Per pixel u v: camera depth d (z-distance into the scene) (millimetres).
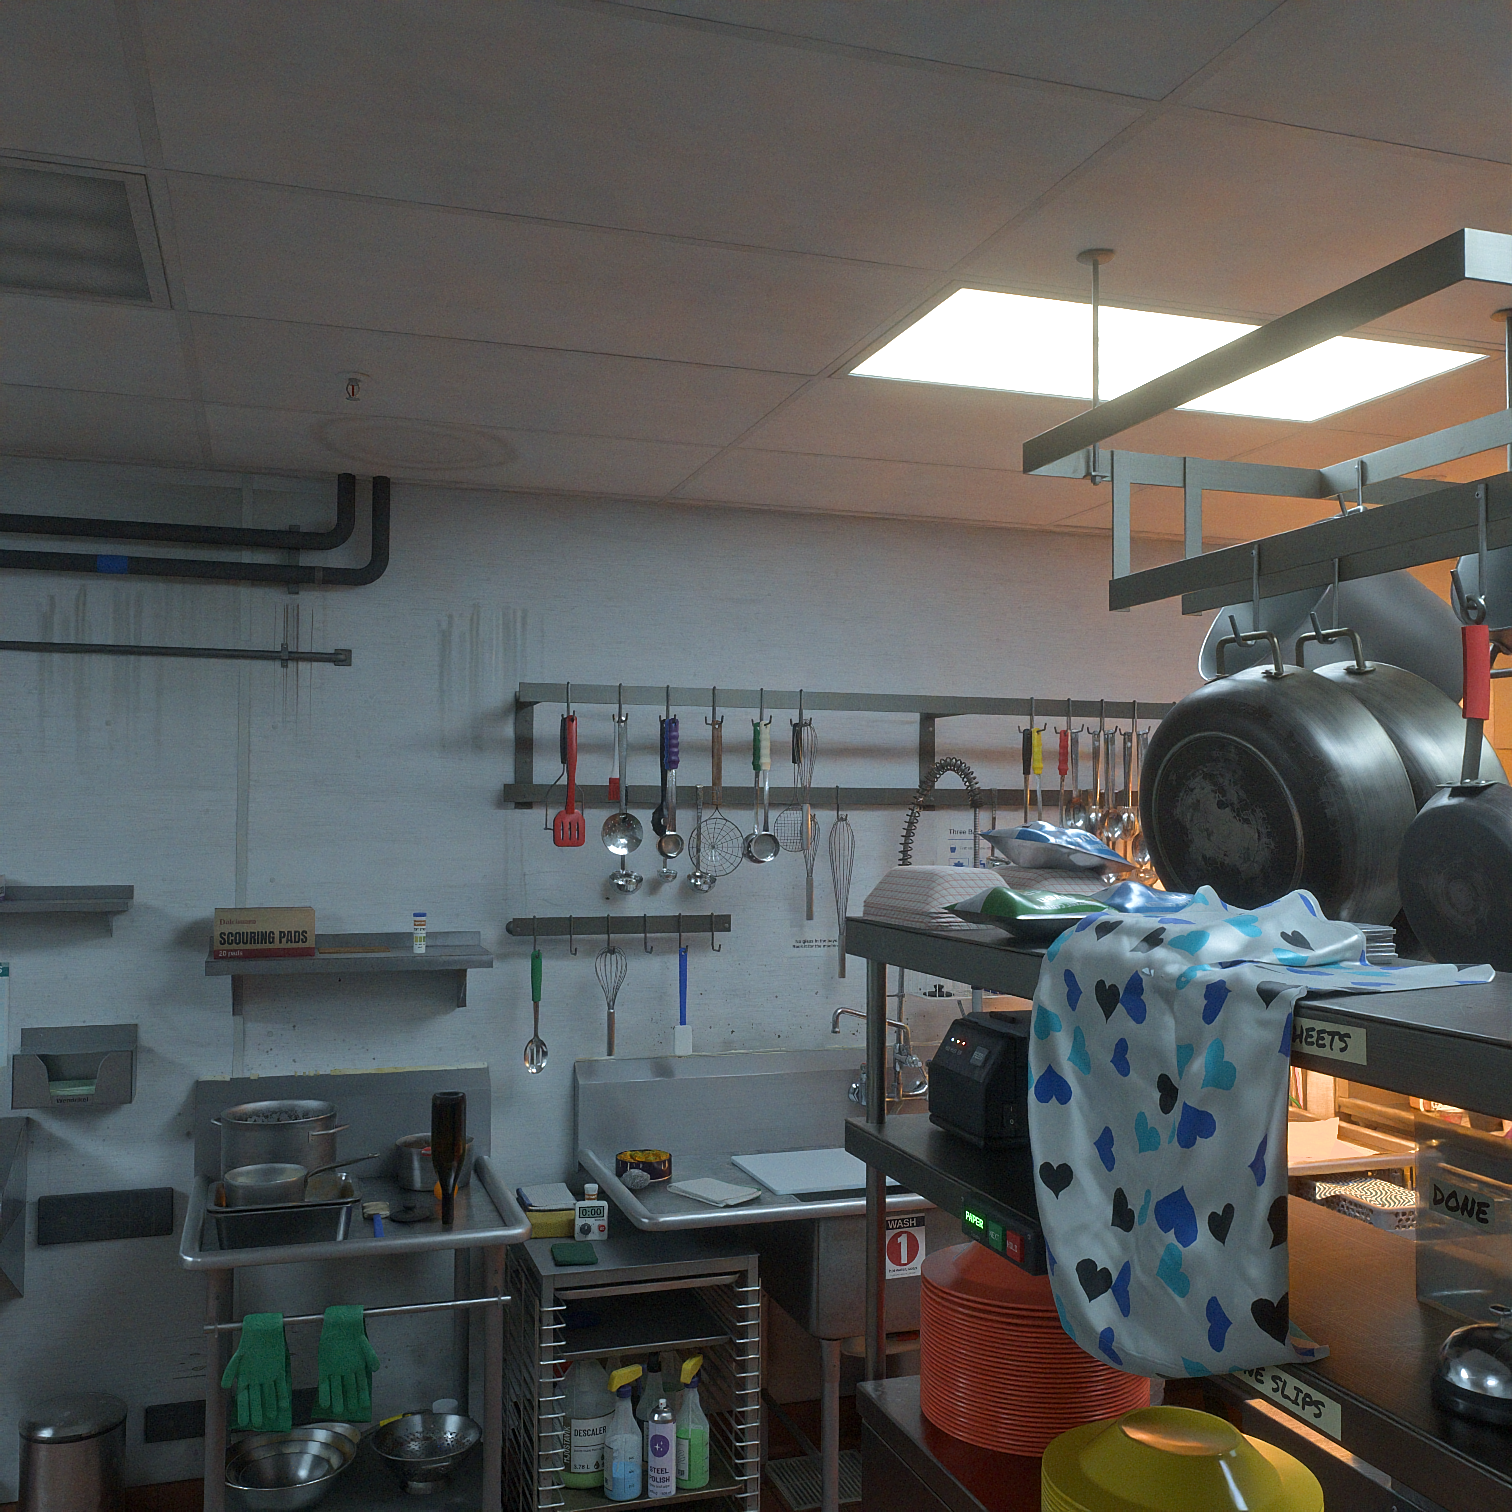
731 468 3799
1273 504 4208
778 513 4337
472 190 2102
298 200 2141
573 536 4143
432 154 1987
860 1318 3549
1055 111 1856
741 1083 4177
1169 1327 1130
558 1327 3322
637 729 4185
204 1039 3802
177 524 3749
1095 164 2003
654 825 3938
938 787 4472
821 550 4376
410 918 3973
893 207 2153
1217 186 2076
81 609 3741
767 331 2712
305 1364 3856
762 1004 4277
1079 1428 1517
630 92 1812
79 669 3736
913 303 2554
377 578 3907
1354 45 1692
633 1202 3486
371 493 3974
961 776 4147
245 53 1723
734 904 4259
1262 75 1762
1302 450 3578
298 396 3155
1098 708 4330
